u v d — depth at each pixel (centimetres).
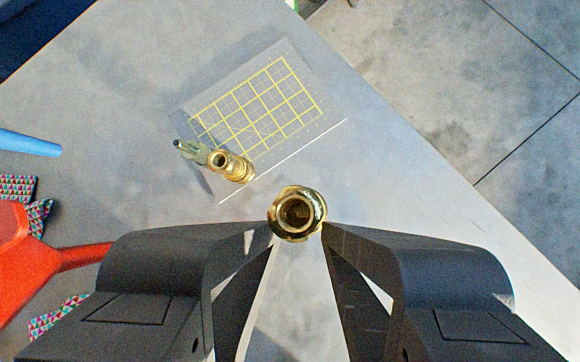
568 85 110.8
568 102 110.6
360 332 6.7
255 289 8.0
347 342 7.2
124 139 30.0
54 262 17.6
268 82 28.5
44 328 27.8
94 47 32.0
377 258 5.1
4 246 11.0
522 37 115.5
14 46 43.7
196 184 28.4
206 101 29.0
